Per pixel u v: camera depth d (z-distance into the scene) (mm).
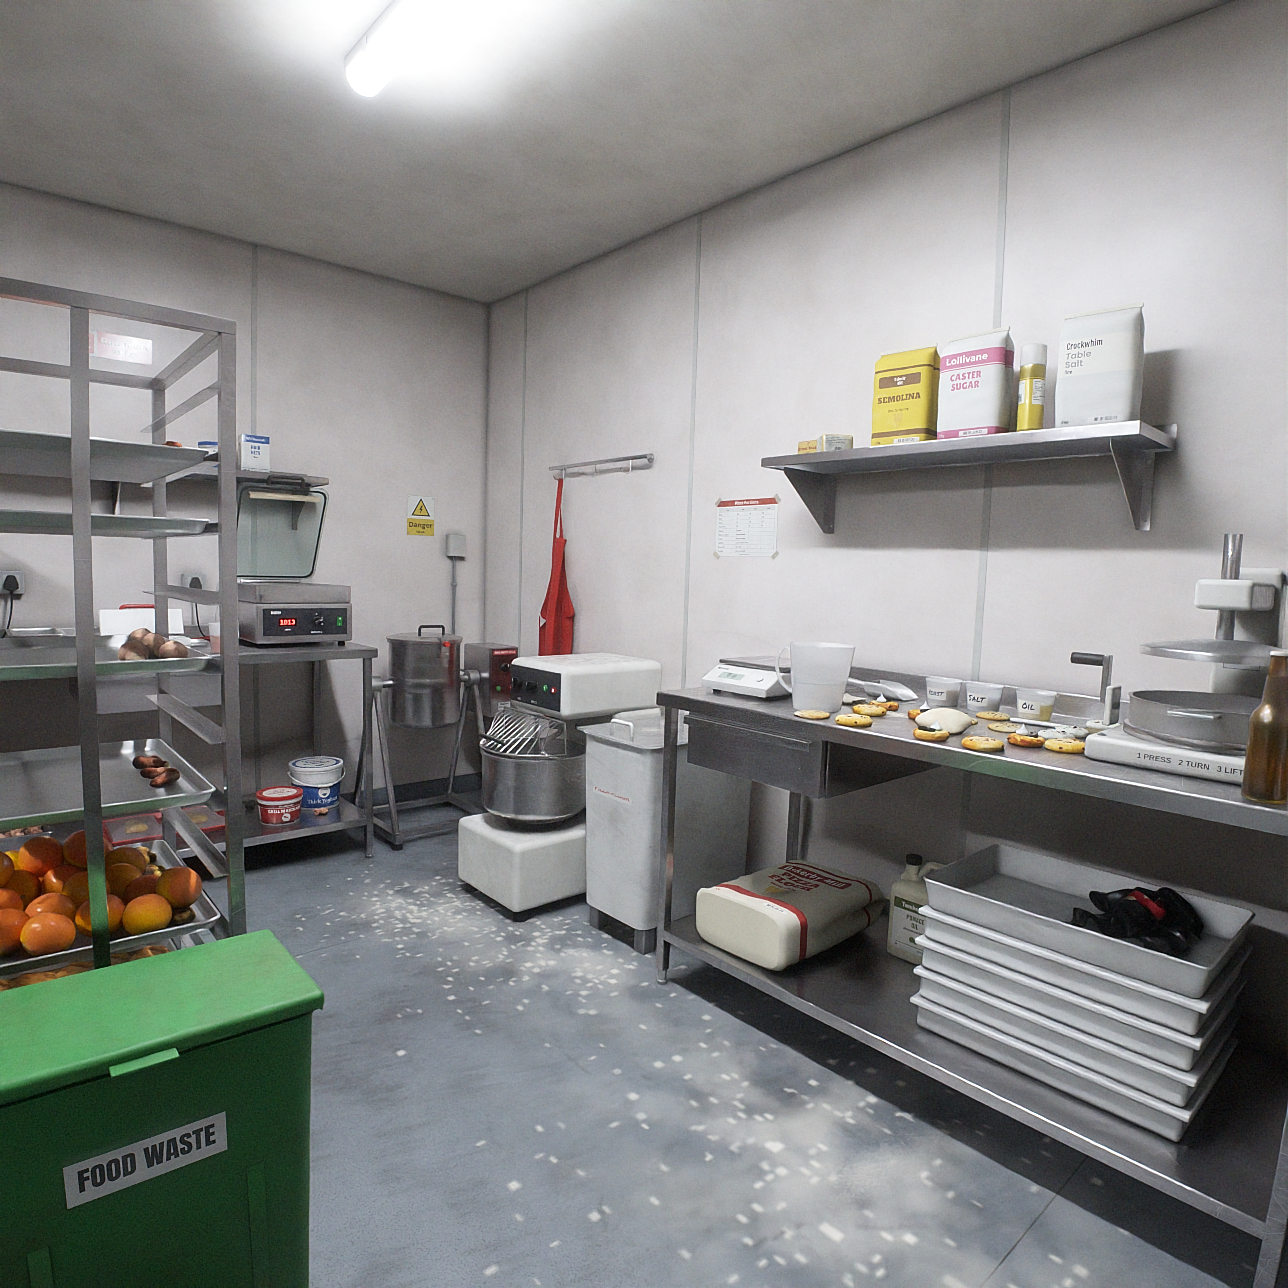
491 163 2729
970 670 2350
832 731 1889
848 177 2577
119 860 1556
